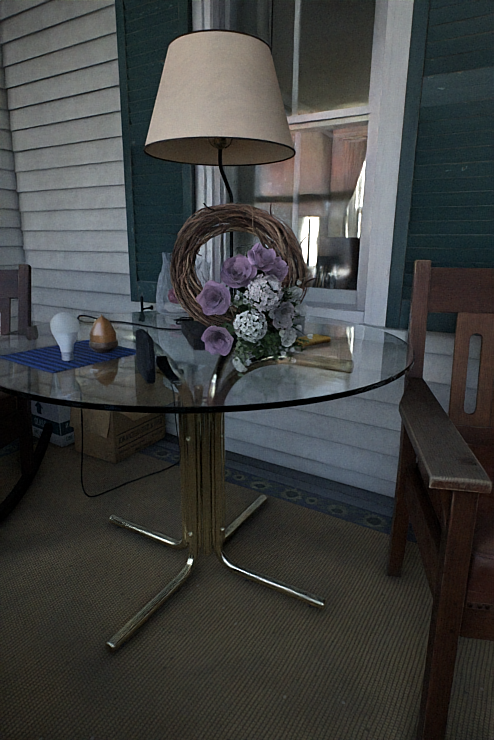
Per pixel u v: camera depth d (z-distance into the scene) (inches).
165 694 41.89
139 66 79.91
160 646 46.86
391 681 43.34
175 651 46.30
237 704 41.05
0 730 38.67
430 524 41.39
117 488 76.58
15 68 100.09
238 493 75.47
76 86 91.67
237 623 49.76
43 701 41.14
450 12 55.36
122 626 49.25
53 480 78.95
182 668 44.46
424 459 31.67
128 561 59.19
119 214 93.20
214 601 52.78
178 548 60.37
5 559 59.35
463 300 49.87
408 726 39.32
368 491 76.84
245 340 40.15
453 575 32.56
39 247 108.02
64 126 96.09
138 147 84.05
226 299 39.00
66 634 48.16
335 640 47.76
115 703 41.03
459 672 44.32
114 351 44.82
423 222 61.61
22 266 77.13
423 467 31.39
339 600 53.13
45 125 98.98
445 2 55.60
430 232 62.02
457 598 32.89
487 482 28.86
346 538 64.25
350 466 77.54
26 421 76.04
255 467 84.85
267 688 42.54
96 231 97.80
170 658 45.52
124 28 79.99
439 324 63.39
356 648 46.84
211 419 53.19
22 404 75.74
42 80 96.71
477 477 29.29
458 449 33.23
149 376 34.21
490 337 49.79
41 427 94.15
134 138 83.88
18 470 82.26
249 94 39.77
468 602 33.27
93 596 53.35
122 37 80.50
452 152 58.34
